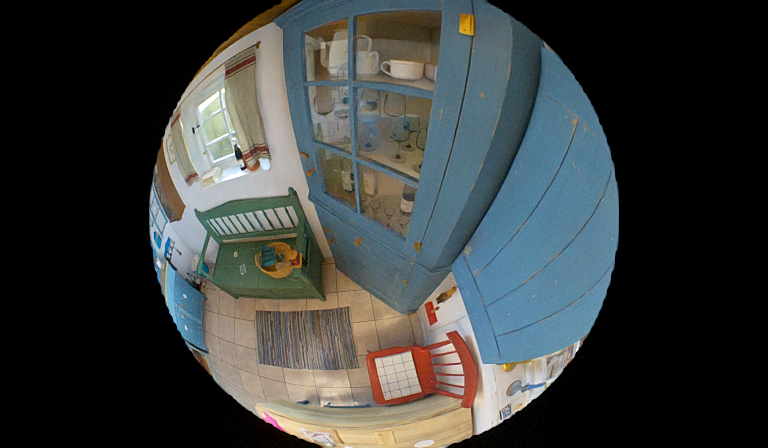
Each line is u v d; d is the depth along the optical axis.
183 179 0.682
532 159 0.257
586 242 0.142
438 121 0.345
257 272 1.151
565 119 0.144
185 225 0.992
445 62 0.244
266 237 1.390
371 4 0.185
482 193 0.420
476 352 0.553
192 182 0.733
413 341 1.281
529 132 0.245
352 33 0.276
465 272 0.557
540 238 0.261
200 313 0.945
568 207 0.186
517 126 0.276
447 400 0.555
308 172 0.758
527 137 0.254
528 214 0.292
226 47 0.219
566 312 0.161
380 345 1.256
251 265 1.181
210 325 1.002
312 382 0.958
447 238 0.557
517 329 0.304
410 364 0.820
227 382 0.544
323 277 1.637
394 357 0.855
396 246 0.772
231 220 1.108
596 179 0.108
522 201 0.306
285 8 0.180
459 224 0.507
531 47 0.117
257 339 1.109
